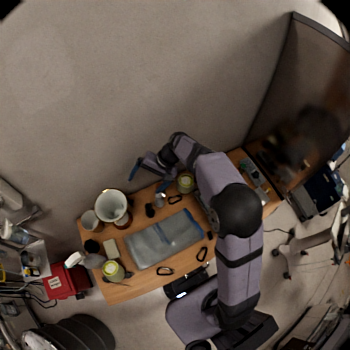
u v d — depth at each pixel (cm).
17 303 63.8
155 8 17.7
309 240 105.9
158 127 54.8
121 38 22.5
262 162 91.0
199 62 37.3
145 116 47.7
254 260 20.7
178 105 50.1
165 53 31.0
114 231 72.5
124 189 77.2
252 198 19.6
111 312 112.7
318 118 40.9
